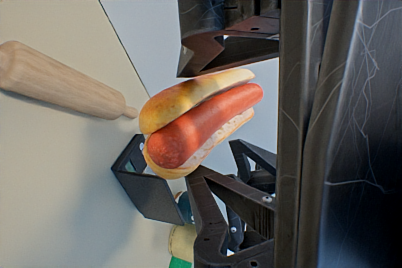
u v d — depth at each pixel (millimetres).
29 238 226
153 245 470
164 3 279
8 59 174
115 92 283
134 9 295
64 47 253
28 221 224
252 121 414
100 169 317
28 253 225
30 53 182
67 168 265
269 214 99
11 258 210
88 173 296
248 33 60
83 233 292
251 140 459
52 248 251
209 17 55
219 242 79
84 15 276
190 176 126
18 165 213
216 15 55
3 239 203
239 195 110
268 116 393
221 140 156
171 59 346
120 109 290
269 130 422
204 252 75
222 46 71
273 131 421
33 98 223
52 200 249
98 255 320
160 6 284
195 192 110
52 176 247
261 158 198
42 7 226
